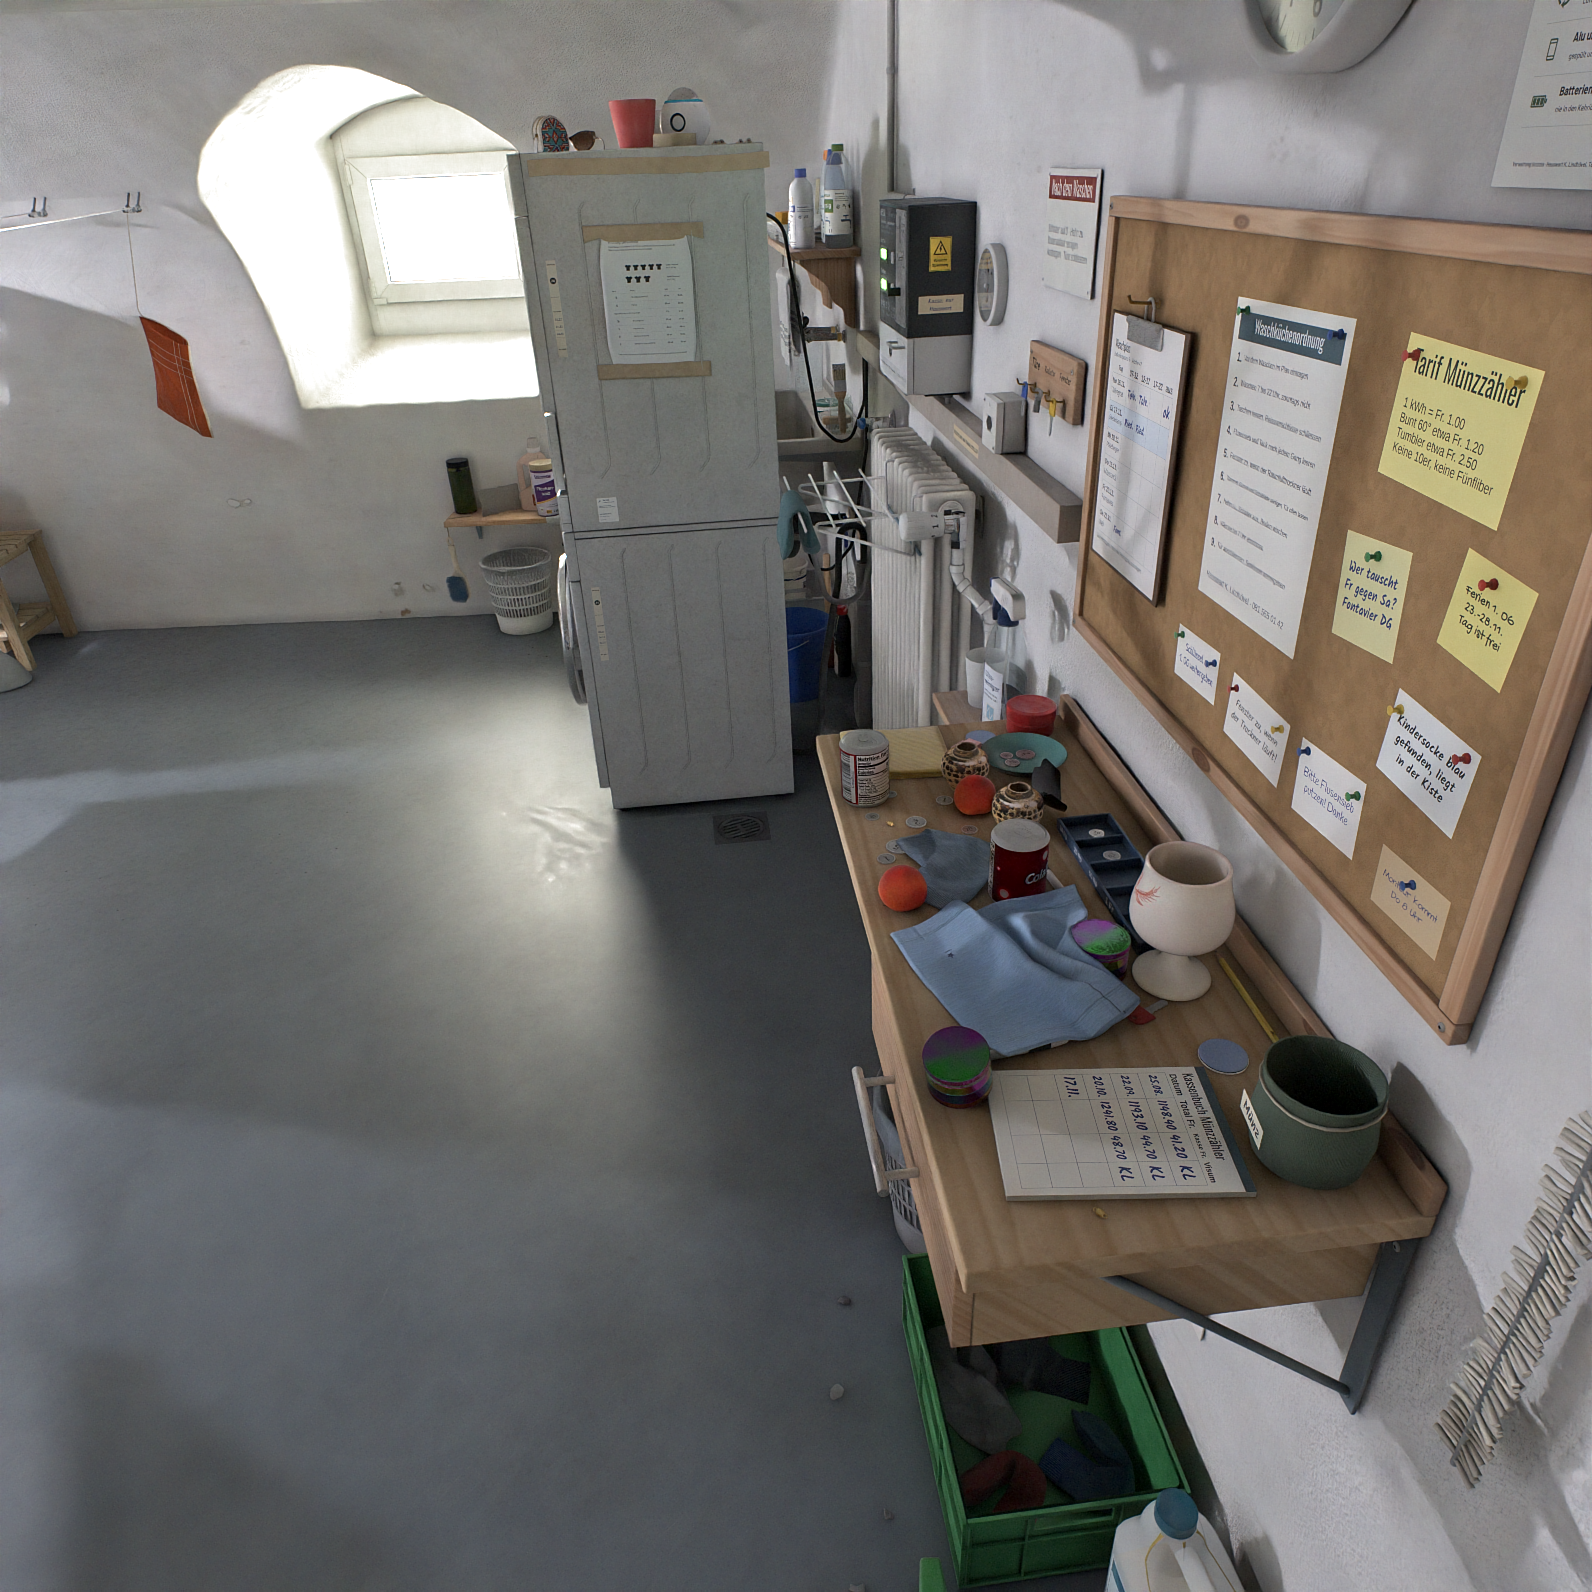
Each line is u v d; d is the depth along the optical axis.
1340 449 0.939
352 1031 2.508
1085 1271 0.900
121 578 4.729
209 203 3.847
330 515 4.598
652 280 2.582
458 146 4.355
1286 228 0.978
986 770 1.518
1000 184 1.845
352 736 3.824
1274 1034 1.095
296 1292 1.928
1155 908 1.107
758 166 2.496
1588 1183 0.691
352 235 4.506
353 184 4.399
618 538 2.882
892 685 2.524
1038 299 1.709
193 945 2.816
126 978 2.710
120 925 2.905
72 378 4.304
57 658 4.573
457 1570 1.535
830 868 2.999
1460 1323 0.908
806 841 3.121
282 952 2.775
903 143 2.552
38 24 3.002
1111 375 1.390
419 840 3.212
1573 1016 0.753
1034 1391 1.708
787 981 2.597
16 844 3.287
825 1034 2.436
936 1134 1.011
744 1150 2.161
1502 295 0.741
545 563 4.495
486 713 3.941
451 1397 1.751
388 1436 1.701
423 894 2.972
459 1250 1.989
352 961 2.731
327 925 2.867
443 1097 2.318
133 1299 1.929
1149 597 1.335
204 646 4.622
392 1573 1.535
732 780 3.274
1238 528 1.124
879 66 2.736
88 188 3.751
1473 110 0.773
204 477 4.518
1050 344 1.676
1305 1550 1.210
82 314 4.149
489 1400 1.744
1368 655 0.926
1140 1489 1.578
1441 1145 0.907
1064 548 1.697
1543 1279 0.742
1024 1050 1.079
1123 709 1.520
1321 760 1.009
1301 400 0.990
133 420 4.400
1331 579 0.969
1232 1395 1.362
